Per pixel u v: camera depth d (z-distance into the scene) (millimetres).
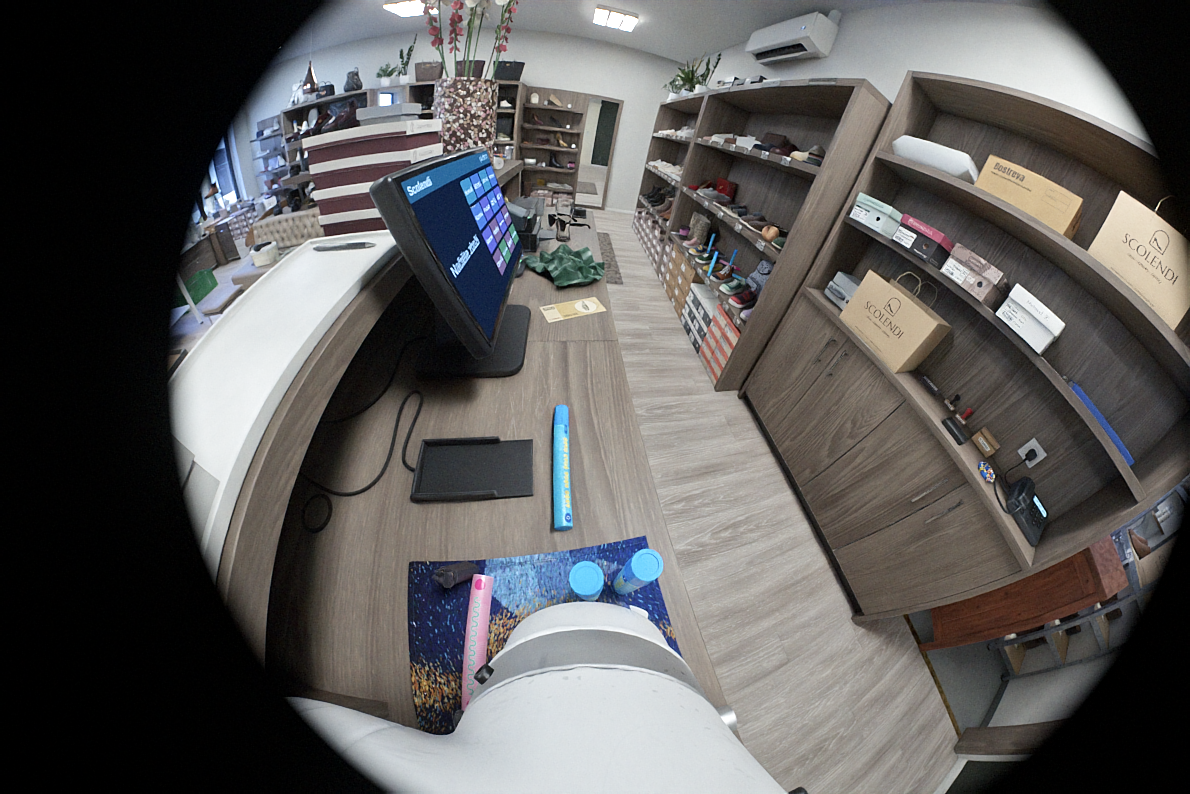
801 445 1385
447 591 210
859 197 959
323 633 98
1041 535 475
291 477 96
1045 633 522
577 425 432
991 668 692
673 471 1386
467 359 428
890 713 613
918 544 780
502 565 257
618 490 376
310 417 127
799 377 1397
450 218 259
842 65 1090
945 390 941
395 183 159
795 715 641
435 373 388
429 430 336
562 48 2387
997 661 718
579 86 2880
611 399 491
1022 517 503
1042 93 314
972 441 771
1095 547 367
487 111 527
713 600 975
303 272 182
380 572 186
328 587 136
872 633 932
